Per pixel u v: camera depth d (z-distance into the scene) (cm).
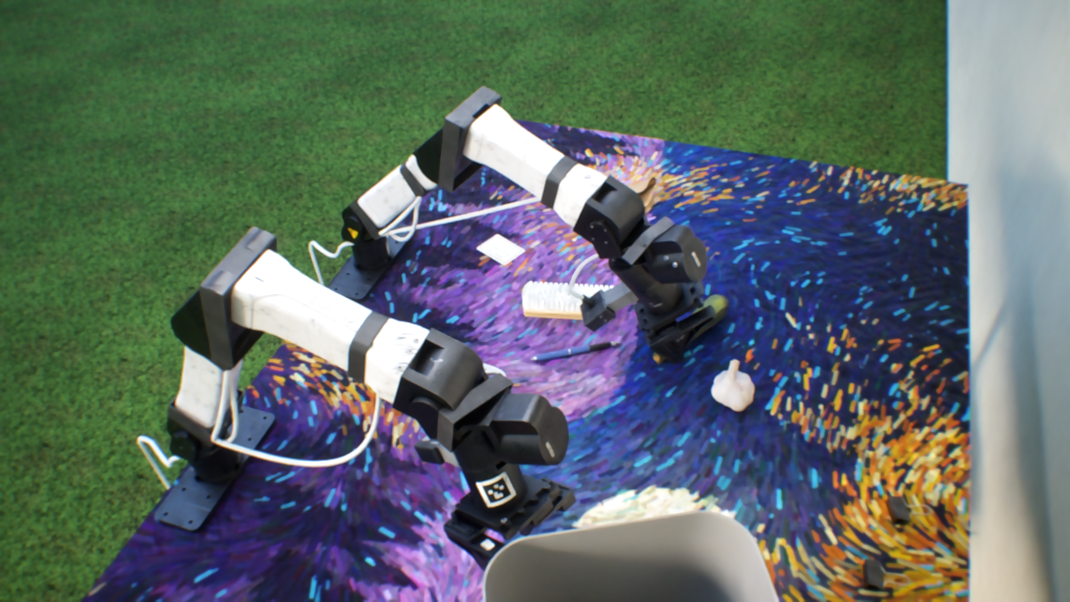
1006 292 185.0
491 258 142.8
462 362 79.3
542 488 86.6
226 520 108.0
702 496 105.9
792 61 368.9
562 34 402.5
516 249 143.9
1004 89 230.0
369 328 78.4
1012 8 240.3
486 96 109.1
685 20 405.0
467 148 108.4
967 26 321.6
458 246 145.8
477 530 86.8
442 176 112.6
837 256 137.3
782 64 367.5
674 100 350.9
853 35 383.2
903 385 116.7
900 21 390.6
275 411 121.0
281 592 100.0
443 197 156.7
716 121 336.9
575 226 106.7
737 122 335.4
